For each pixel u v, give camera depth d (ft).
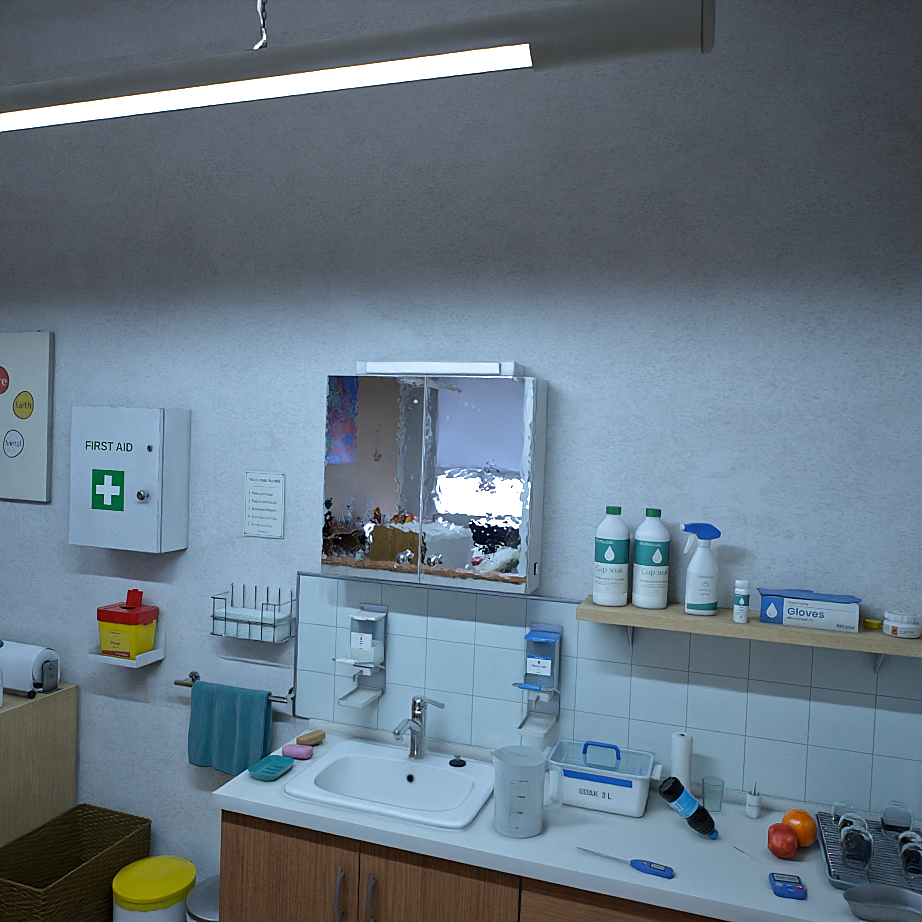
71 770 9.076
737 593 6.254
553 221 7.256
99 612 8.508
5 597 9.523
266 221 8.244
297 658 8.185
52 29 8.899
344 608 7.996
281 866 6.505
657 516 6.693
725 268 6.776
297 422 8.166
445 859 6.029
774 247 6.645
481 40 3.311
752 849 6.014
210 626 8.562
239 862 6.638
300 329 8.135
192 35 8.489
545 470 7.322
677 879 5.563
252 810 6.505
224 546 8.485
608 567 6.677
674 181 6.900
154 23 8.551
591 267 7.150
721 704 6.824
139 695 8.892
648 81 6.956
